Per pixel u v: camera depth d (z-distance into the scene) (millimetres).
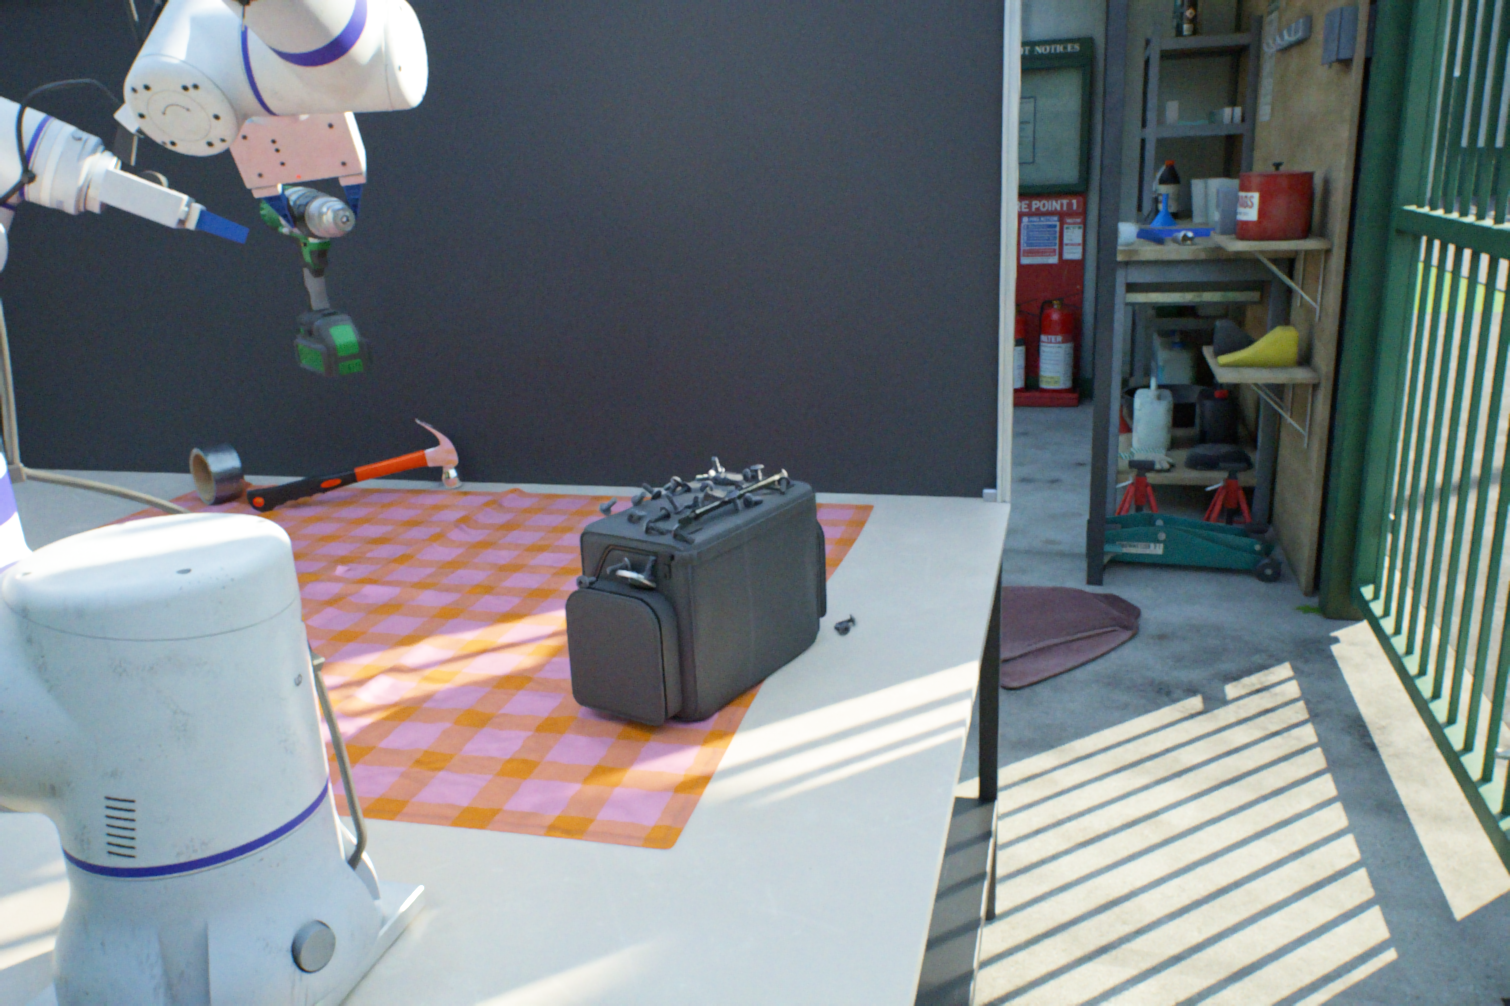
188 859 689
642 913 839
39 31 1989
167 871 688
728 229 1778
